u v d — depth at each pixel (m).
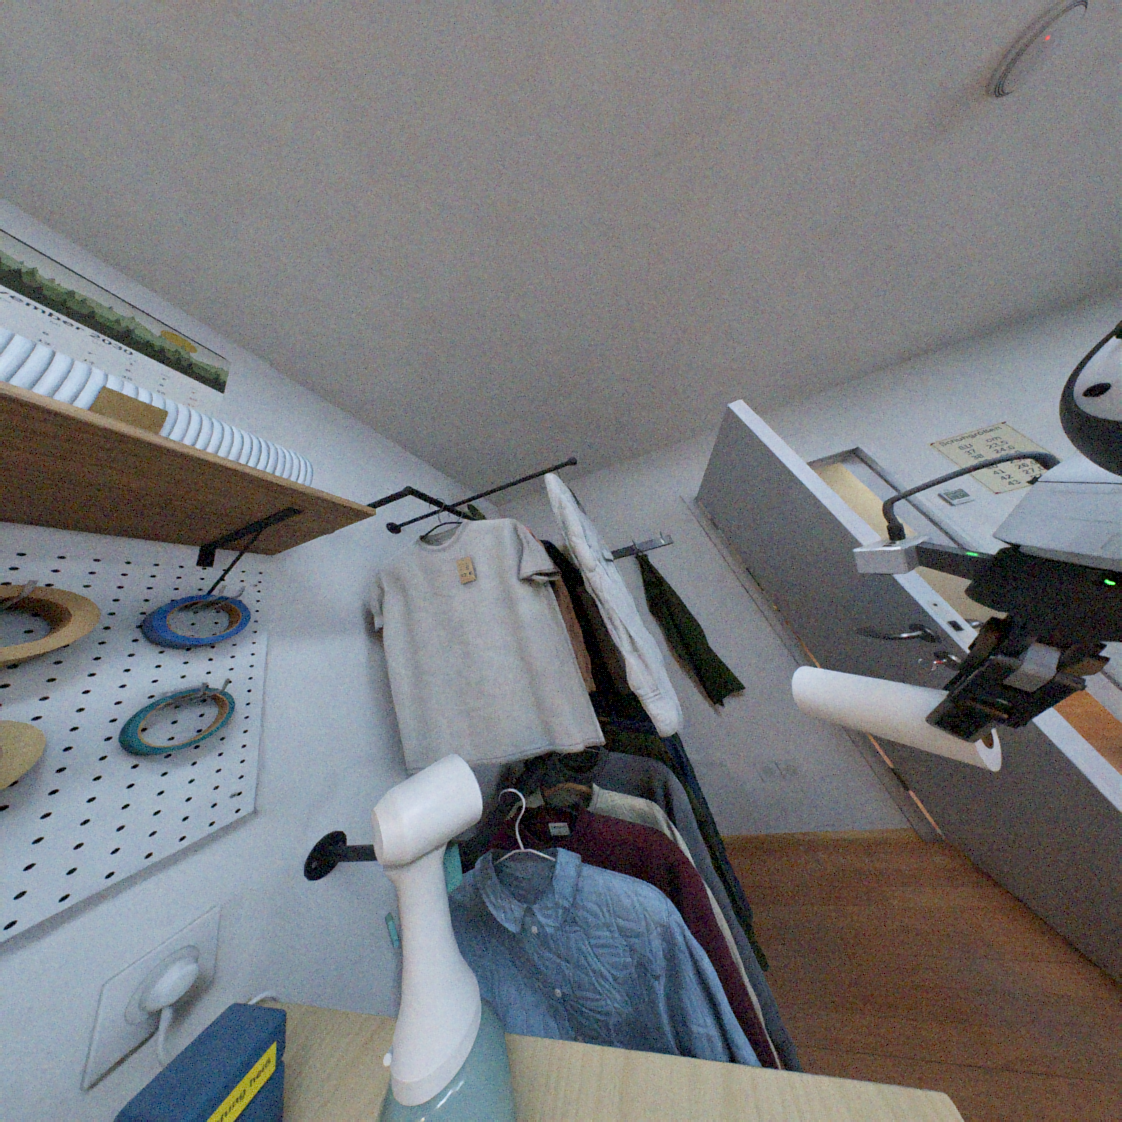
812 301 1.038
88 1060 0.262
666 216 0.716
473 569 0.632
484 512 1.809
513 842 0.560
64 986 0.270
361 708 0.618
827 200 0.759
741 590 1.418
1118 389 0.082
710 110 0.573
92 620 0.333
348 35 0.430
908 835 1.006
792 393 1.551
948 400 1.389
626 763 0.738
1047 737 0.482
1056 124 0.714
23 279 0.467
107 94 0.432
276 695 0.504
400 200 0.595
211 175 0.518
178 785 0.362
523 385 1.109
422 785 0.289
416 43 0.447
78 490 0.332
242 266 0.635
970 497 1.237
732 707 1.285
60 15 0.378
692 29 0.486
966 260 1.019
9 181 0.480
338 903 0.452
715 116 0.582
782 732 1.205
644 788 0.716
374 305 0.758
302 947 0.401
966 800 0.767
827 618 0.955
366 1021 0.296
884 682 0.245
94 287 0.547
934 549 0.196
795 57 0.536
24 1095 0.240
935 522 1.279
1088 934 0.616
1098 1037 0.556
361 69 0.456
